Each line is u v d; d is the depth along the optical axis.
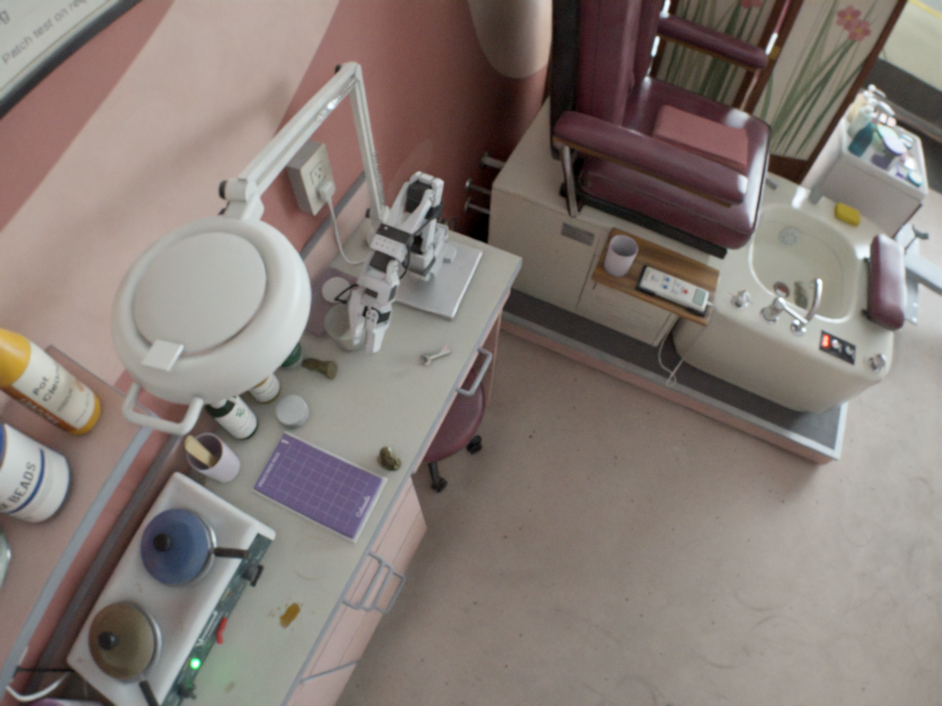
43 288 0.542
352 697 1.485
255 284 0.509
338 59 0.900
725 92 1.797
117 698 0.661
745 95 1.735
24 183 0.467
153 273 0.514
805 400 1.680
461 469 1.833
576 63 1.212
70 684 0.750
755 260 1.867
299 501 0.918
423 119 1.333
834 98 1.659
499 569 1.680
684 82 1.901
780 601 1.607
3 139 0.421
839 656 1.501
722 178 1.173
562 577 1.668
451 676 1.523
